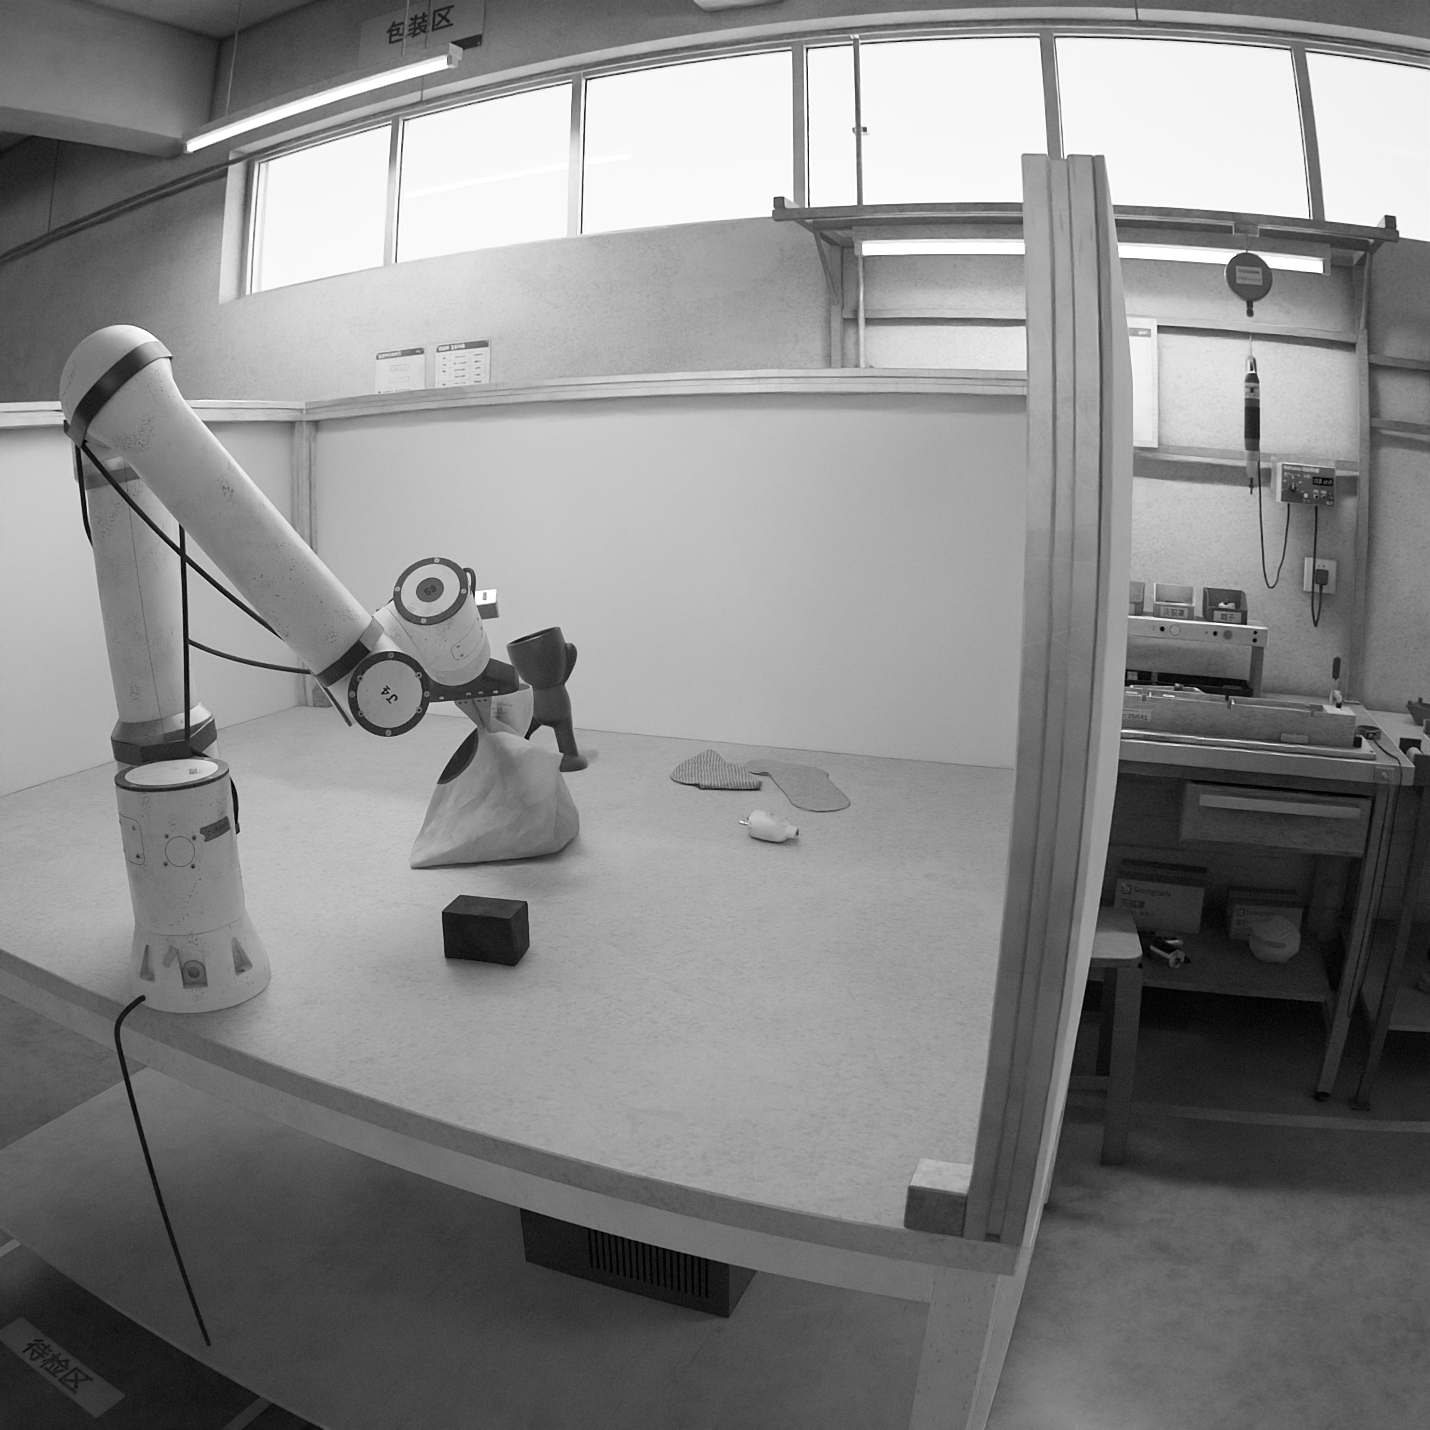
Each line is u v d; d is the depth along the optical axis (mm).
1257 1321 1503
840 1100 840
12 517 1549
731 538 1934
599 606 2051
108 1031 971
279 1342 1219
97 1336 1401
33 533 1597
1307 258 2208
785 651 1939
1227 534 2691
